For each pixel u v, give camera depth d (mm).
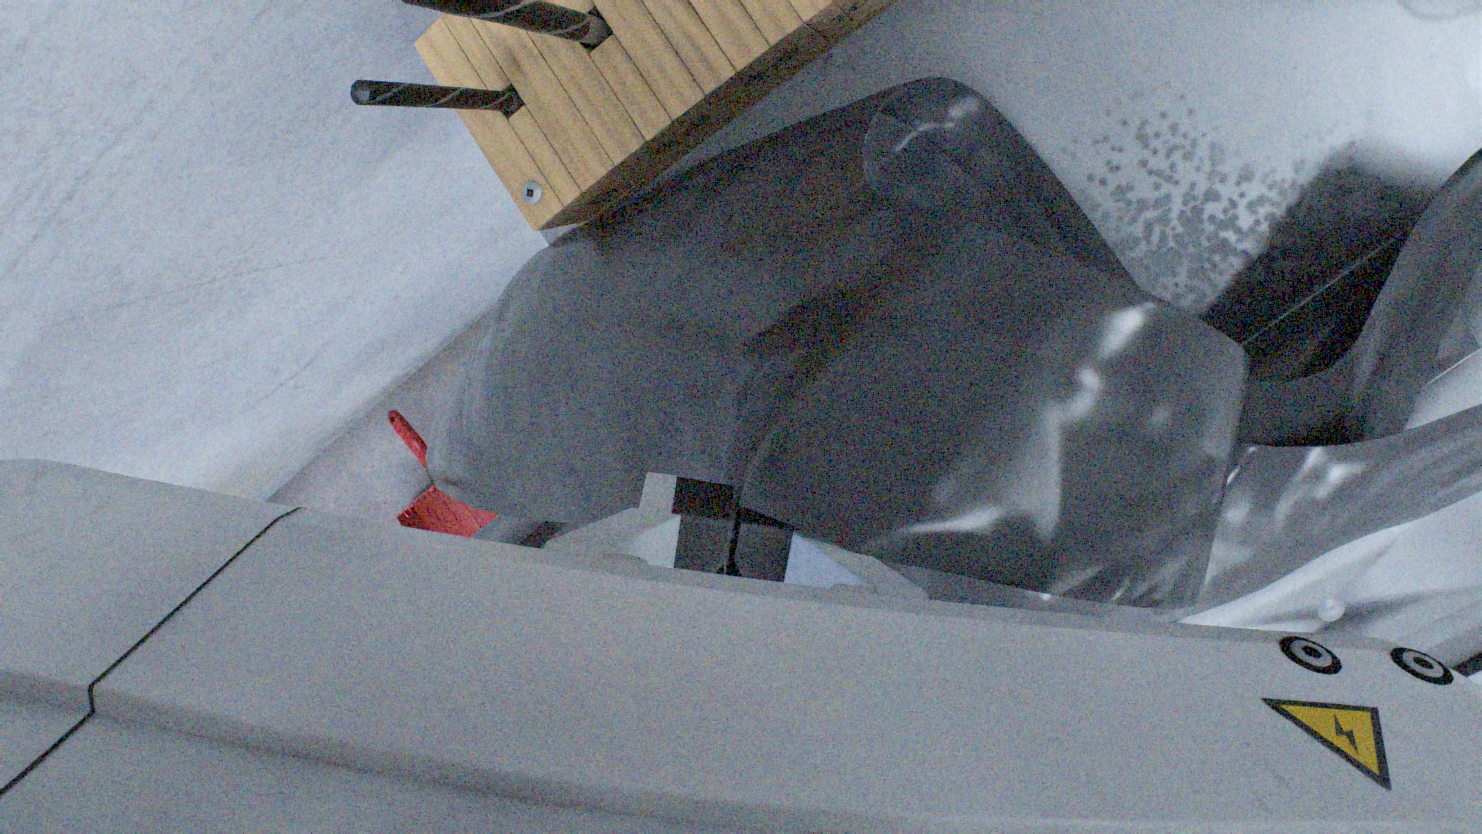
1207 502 148
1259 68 209
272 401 890
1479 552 218
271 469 1237
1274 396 182
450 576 89
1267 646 101
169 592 76
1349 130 207
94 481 91
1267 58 208
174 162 368
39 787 55
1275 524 188
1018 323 133
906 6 227
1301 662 98
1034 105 226
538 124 213
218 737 64
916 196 237
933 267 139
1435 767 81
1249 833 71
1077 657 94
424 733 67
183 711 63
